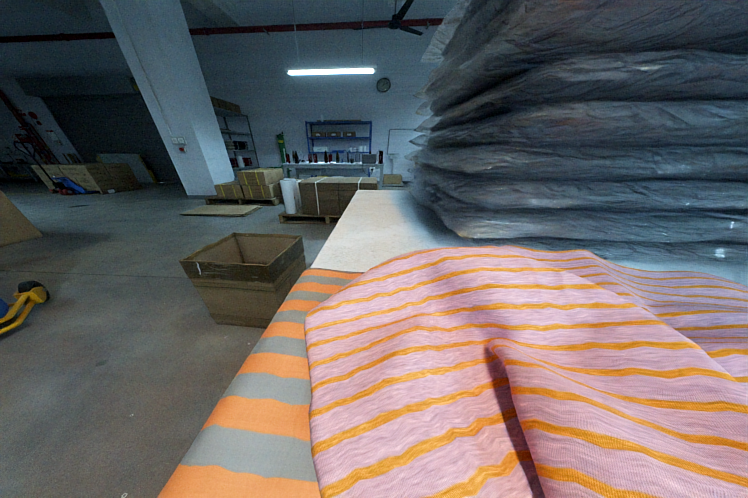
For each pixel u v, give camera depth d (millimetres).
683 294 176
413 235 315
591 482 63
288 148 6291
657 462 62
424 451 78
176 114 3677
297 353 129
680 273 197
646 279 196
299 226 2912
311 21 4764
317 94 5506
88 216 3367
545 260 208
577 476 65
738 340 118
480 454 81
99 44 5261
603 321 111
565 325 116
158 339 1165
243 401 103
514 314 119
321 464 80
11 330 1224
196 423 805
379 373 106
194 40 5089
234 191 3962
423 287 155
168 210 3705
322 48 5003
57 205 4054
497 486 73
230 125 6060
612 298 118
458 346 128
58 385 936
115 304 1432
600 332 107
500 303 122
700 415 75
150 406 859
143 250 2211
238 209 3631
